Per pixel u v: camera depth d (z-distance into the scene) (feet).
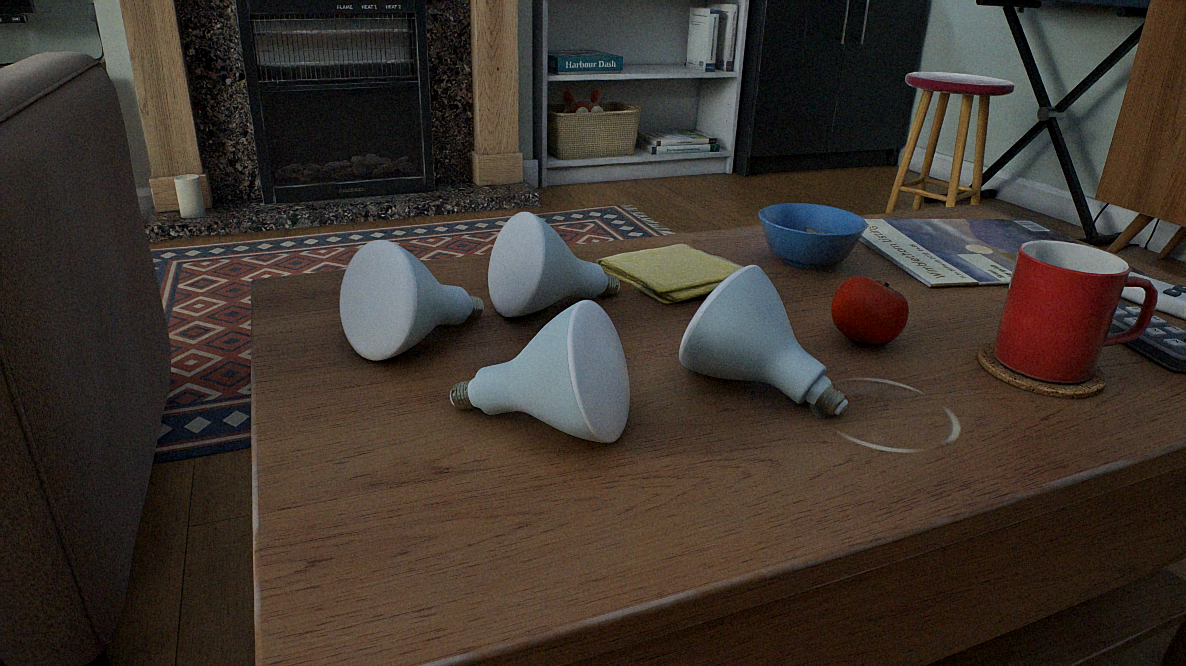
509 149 8.537
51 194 2.360
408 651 1.181
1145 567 2.115
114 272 3.172
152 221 7.191
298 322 2.265
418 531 1.438
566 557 1.384
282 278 2.580
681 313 2.391
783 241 2.708
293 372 1.986
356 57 7.742
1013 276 2.018
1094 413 1.886
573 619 1.250
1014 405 1.916
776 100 9.536
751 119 9.581
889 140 10.448
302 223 7.570
